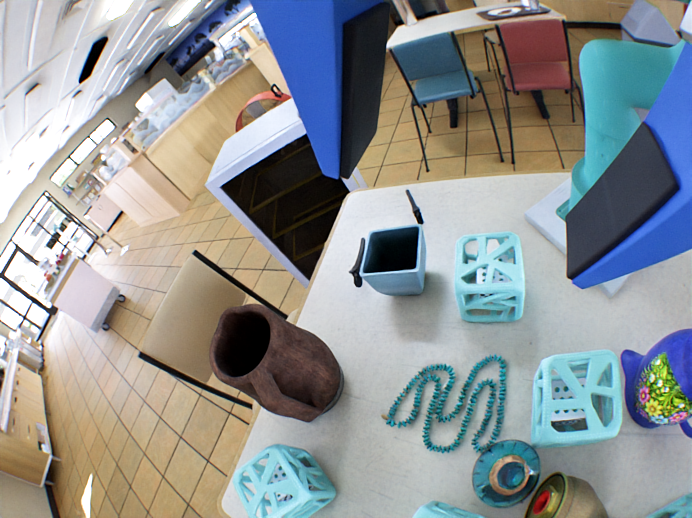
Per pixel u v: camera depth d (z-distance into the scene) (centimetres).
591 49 14.7
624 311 24.4
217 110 415.9
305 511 33.1
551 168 122.0
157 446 159.0
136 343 250.6
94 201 729.8
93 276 292.0
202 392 167.0
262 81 480.2
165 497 130.9
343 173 5.6
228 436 138.2
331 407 41.9
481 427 29.1
